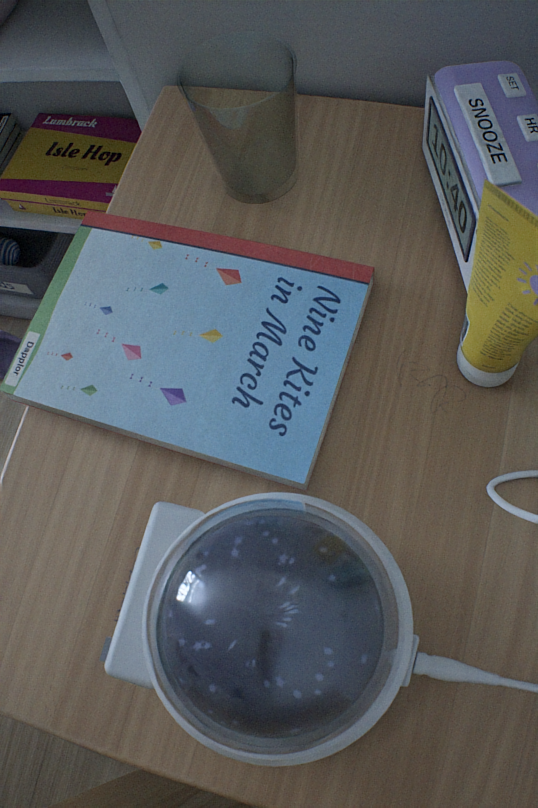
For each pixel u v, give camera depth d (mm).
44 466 390
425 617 327
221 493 367
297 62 446
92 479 382
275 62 451
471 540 337
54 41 525
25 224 780
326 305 379
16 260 1043
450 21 376
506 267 287
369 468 359
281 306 383
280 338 376
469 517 341
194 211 437
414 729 309
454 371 370
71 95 748
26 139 764
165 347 386
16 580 368
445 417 362
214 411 367
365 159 431
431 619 326
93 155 734
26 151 756
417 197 414
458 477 349
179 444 363
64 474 386
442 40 392
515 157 322
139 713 332
